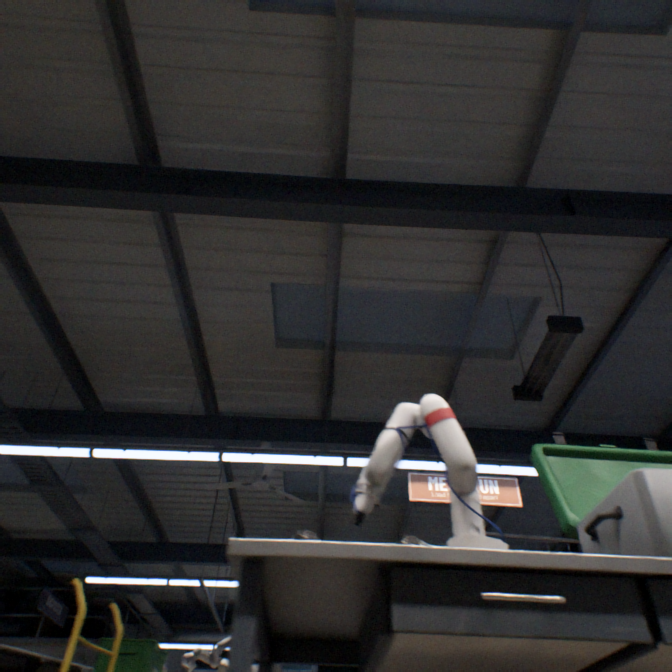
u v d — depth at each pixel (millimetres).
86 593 13141
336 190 4267
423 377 6434
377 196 4246
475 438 6937
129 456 5529
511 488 5672
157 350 6161
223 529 10065
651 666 1399
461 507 1517
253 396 6811
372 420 7189
